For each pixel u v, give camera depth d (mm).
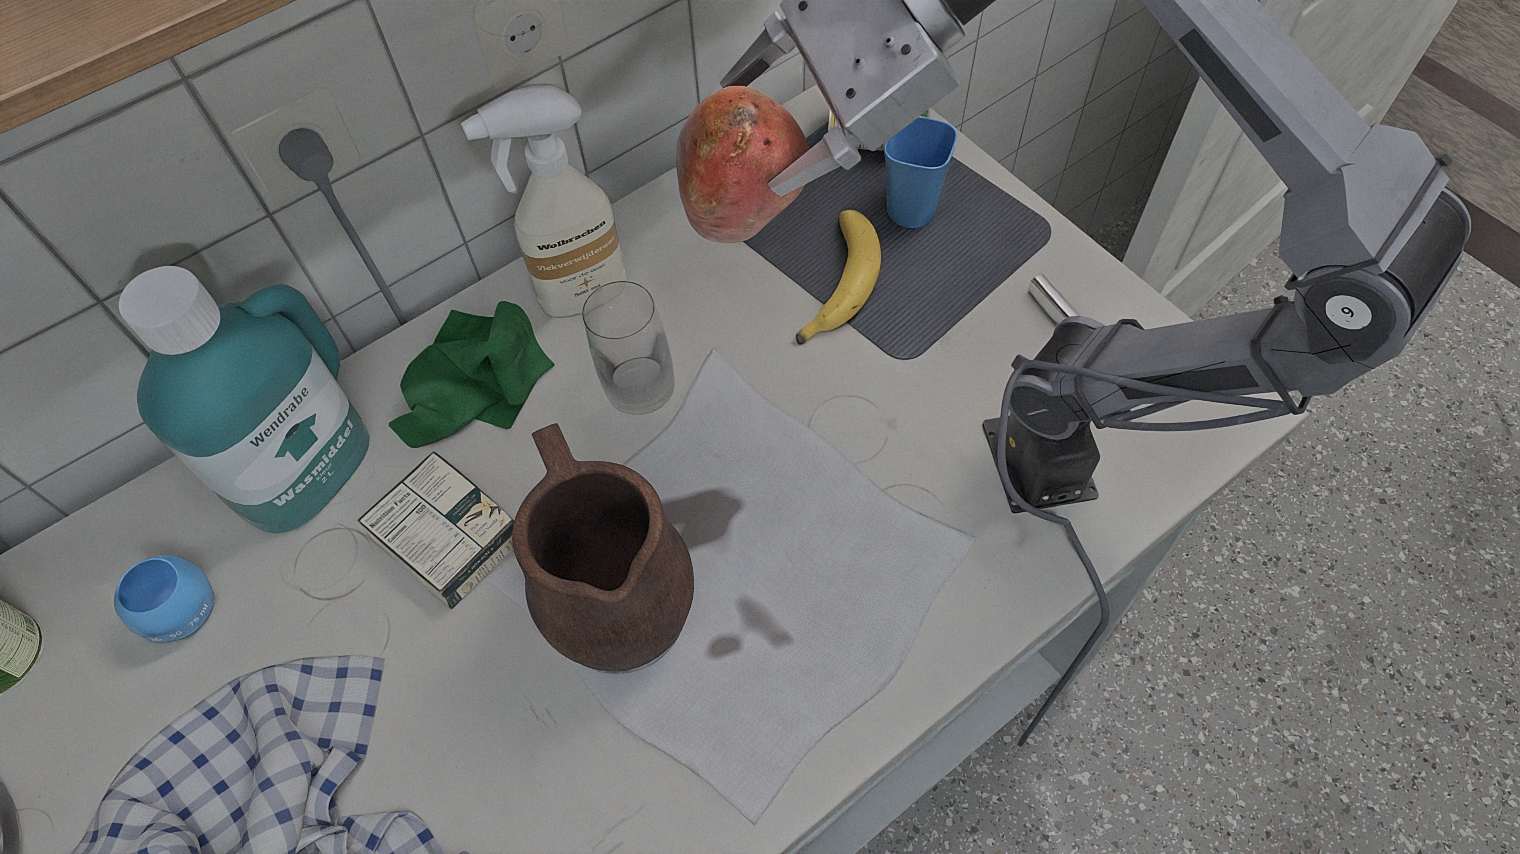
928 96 651
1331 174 577
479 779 859
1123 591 1430
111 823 827
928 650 900
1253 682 1786
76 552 968
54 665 917
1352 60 1718
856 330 1063
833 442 1001
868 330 1059
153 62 569
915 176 1043
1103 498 964
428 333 1076
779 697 883
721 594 929
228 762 870
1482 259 2194
